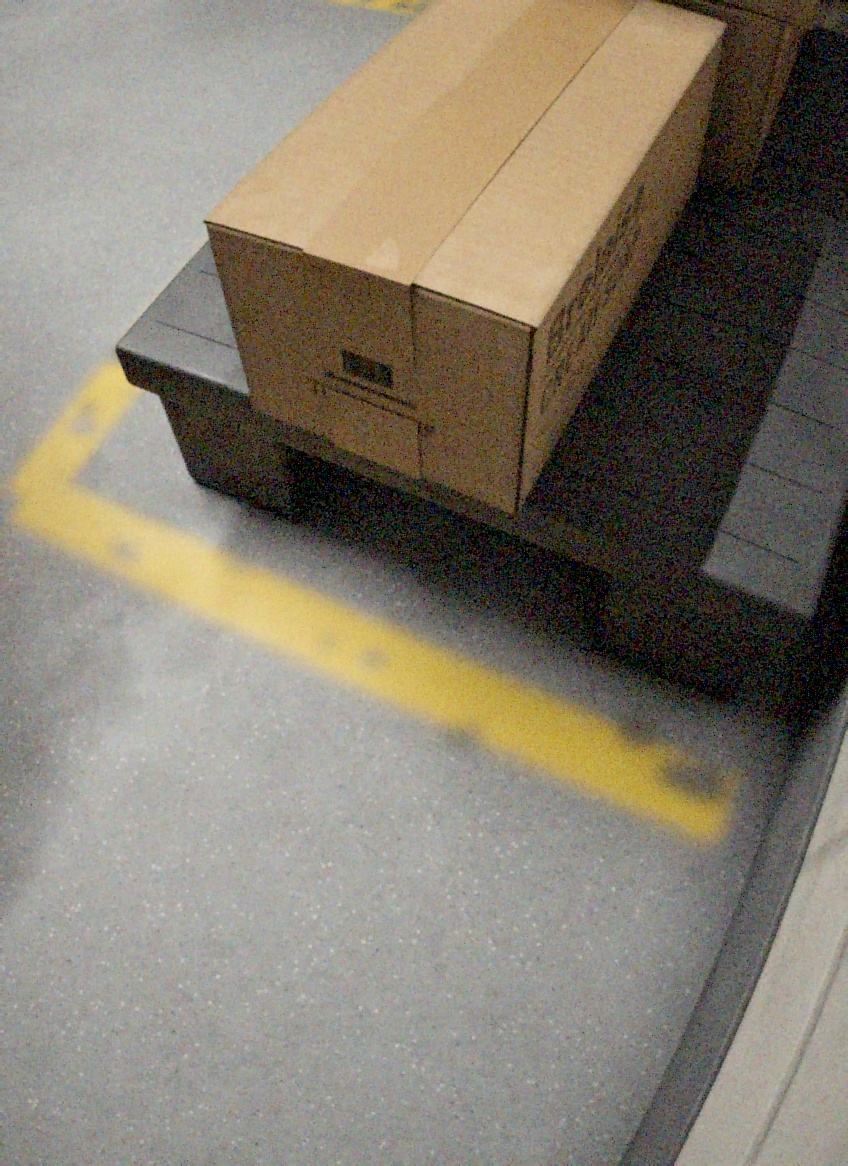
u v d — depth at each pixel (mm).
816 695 539
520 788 541
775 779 535
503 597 599
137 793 547
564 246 369
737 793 532
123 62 934
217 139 842
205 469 625
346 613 598
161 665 586
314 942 503
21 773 554
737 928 469
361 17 949
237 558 620
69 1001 488
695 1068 400
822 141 607
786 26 479
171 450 665
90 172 831
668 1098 418
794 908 390
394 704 568
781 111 625
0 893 518
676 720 556
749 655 500
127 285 749
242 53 922
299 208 386
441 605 598
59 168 840
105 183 821
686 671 546
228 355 519
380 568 613
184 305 540
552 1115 452
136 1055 473
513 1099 458
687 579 452
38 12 1034
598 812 532
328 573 612
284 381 460
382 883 518
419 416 430
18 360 716
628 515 460
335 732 561
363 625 593
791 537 451
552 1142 445
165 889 519
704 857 516
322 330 410
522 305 353
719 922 497
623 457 476
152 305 542
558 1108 454
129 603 608
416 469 466
